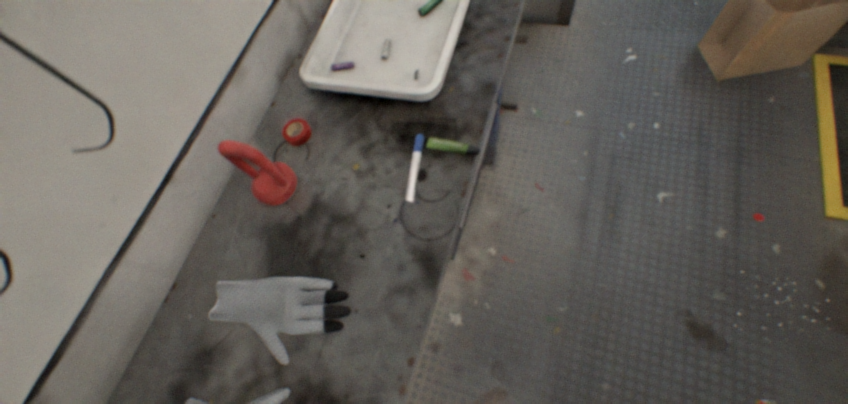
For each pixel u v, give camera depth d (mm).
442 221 619
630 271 1353
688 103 1576
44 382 506
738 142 1473
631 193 1466
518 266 1431
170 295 653
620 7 1846
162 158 570
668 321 1269
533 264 1424
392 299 582
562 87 1719
